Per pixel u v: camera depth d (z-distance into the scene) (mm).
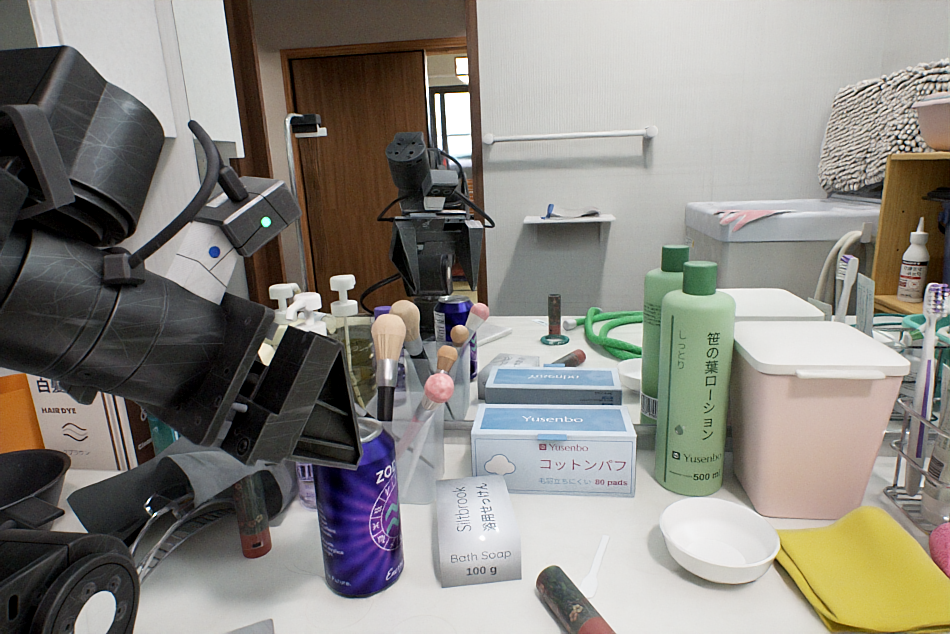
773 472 469
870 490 519
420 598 410
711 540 452
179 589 430
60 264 231
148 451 621
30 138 216
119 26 513
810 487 469
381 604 406
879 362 426
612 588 412
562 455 519
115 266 243
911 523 471
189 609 410
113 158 256
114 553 246
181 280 288
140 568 455
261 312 281
